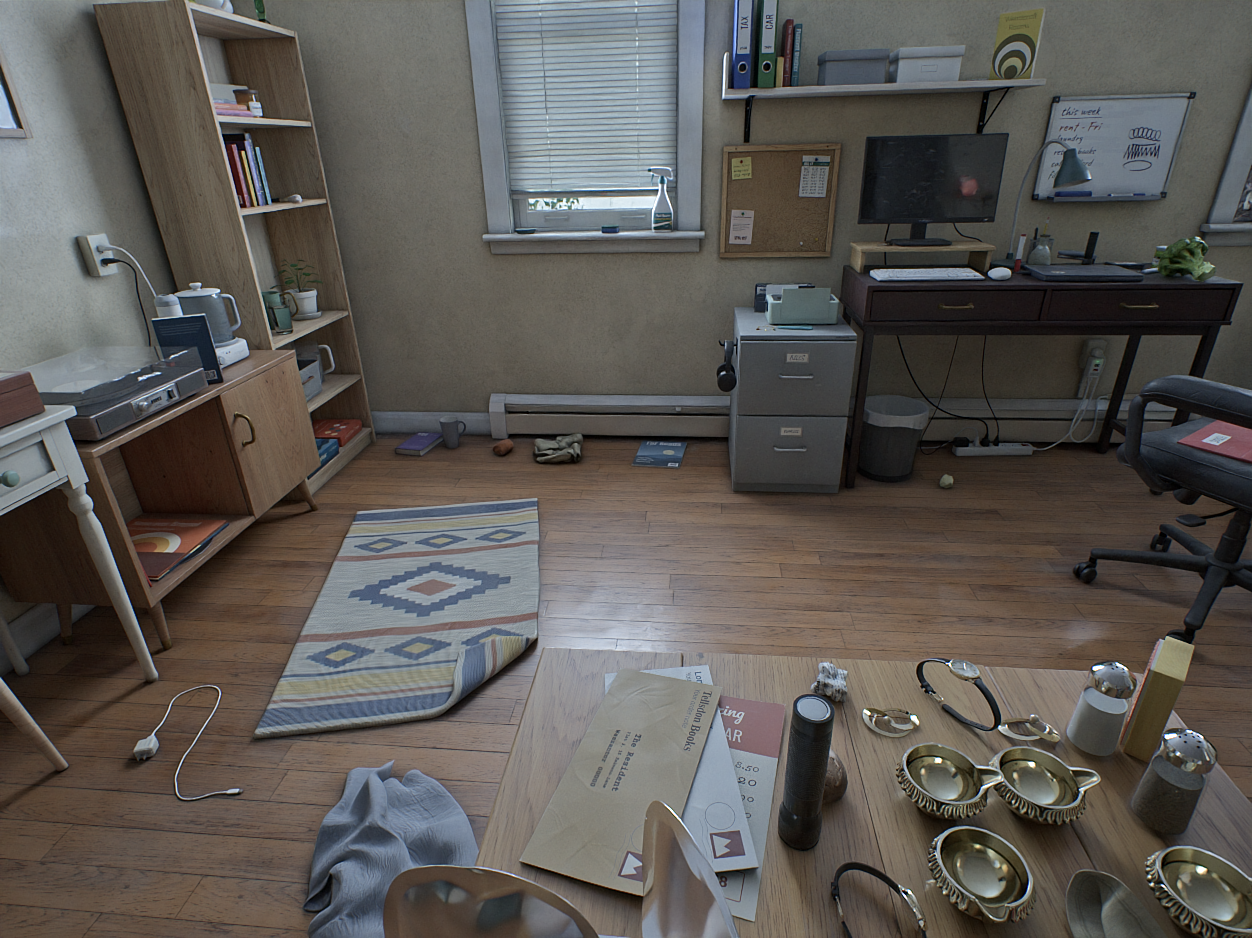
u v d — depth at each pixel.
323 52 2.685
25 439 1.417
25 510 1.703
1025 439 3.016
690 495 2.685
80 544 1.733
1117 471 2.790
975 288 2.329
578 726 0.646
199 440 2.114
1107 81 2.482
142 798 1.465
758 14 2.402
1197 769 0.499
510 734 1.602
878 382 3.036
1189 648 0.588
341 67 2.701
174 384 1.864
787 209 2.756
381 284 3.060
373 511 2.597
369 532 2.456
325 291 2.967
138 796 1.470
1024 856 0.518
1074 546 2.284
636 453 3.068
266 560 2.322
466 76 2.673
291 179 2.779
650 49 2.596
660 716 0.646
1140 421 1.767
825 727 0.475
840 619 1.962
